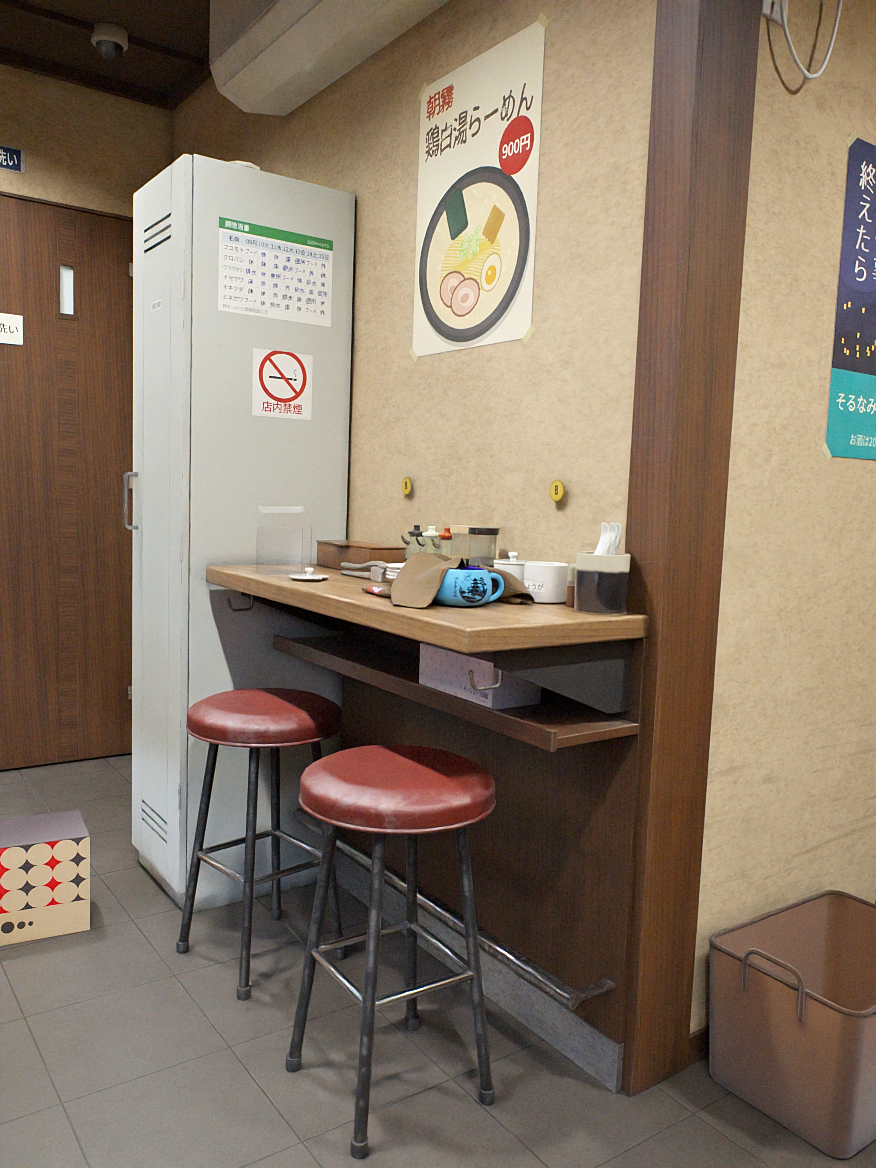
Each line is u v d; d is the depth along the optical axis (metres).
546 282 1.760
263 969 2.010
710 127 1.479
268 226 2.185
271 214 2.186
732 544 1.645
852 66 1.699
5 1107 1.541
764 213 1.598
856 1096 1.473
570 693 1.503
